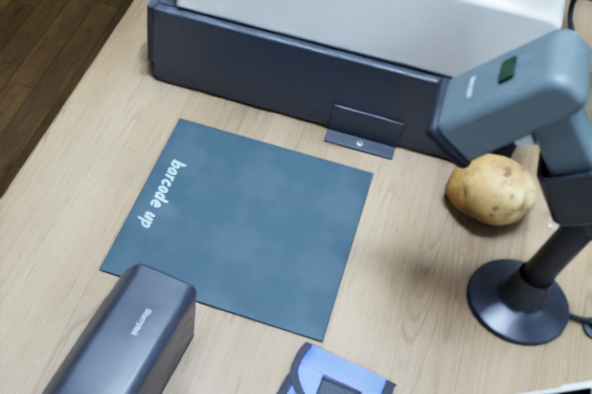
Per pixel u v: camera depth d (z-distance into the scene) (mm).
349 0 767
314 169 857
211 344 727
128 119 893
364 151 877
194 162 855
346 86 841
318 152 876
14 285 755
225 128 892
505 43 746
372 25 780
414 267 789
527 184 779
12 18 2378
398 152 881
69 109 899
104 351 619
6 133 2097
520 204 775
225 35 843
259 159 862
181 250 785
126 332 630
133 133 881
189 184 836
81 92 916
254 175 848
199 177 843
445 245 807
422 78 801
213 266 775
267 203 825
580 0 1063
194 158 858
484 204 779
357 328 744
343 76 832
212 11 834
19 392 690
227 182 840
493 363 728
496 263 786
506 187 769
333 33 803
